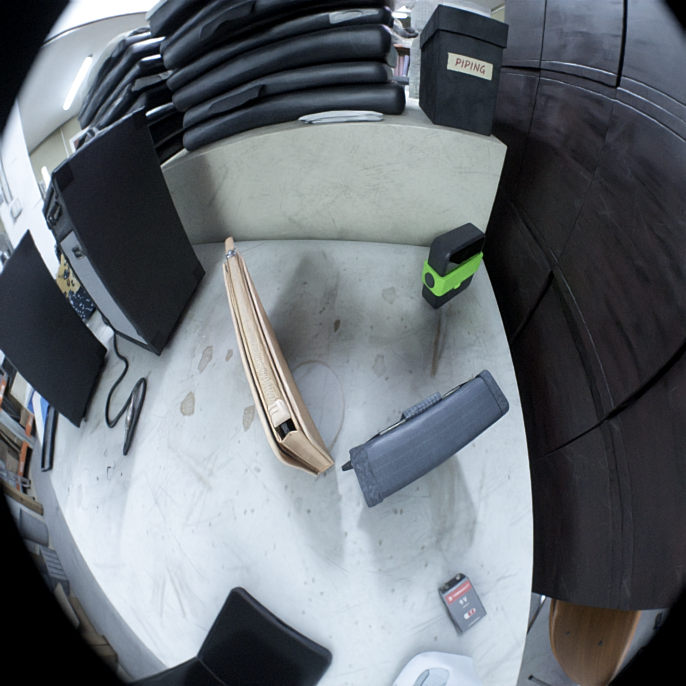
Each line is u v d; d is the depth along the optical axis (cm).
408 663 6.8
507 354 25.3
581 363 15.5
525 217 27.1
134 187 15.8
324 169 31.5
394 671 6.7
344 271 34.1
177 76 22.9
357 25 21.1
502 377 23.6
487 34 16.3
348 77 27.2
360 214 36.3
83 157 6.9
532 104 20.4
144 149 15.7
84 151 6.8
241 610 9.0
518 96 23.3
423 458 10.1
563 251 18.6
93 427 15.5
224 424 20.6
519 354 28.3
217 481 16.9
